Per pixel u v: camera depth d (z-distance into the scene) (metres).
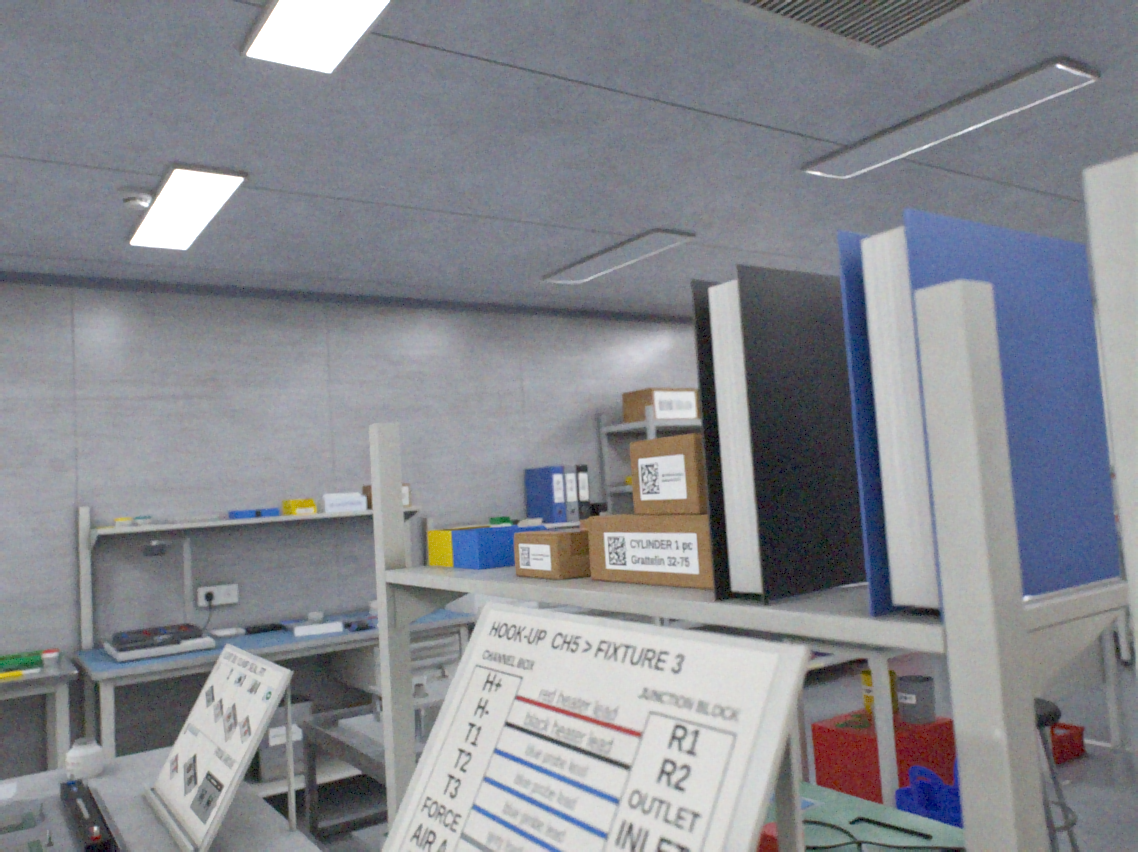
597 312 5.697
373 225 3.606
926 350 0.675
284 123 2.587
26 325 3.969
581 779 0.733
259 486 4.459
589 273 4.596
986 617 0.638
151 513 4.176
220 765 1.626
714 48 2.305
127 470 4.137
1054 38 2.373
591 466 5.584
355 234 3.712
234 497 4.388
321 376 4.686
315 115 2.547
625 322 5.842
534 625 0.901
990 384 0.659
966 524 0.650
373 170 3.003
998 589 0.640
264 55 2.157
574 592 1.064
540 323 5.475
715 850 0.596
